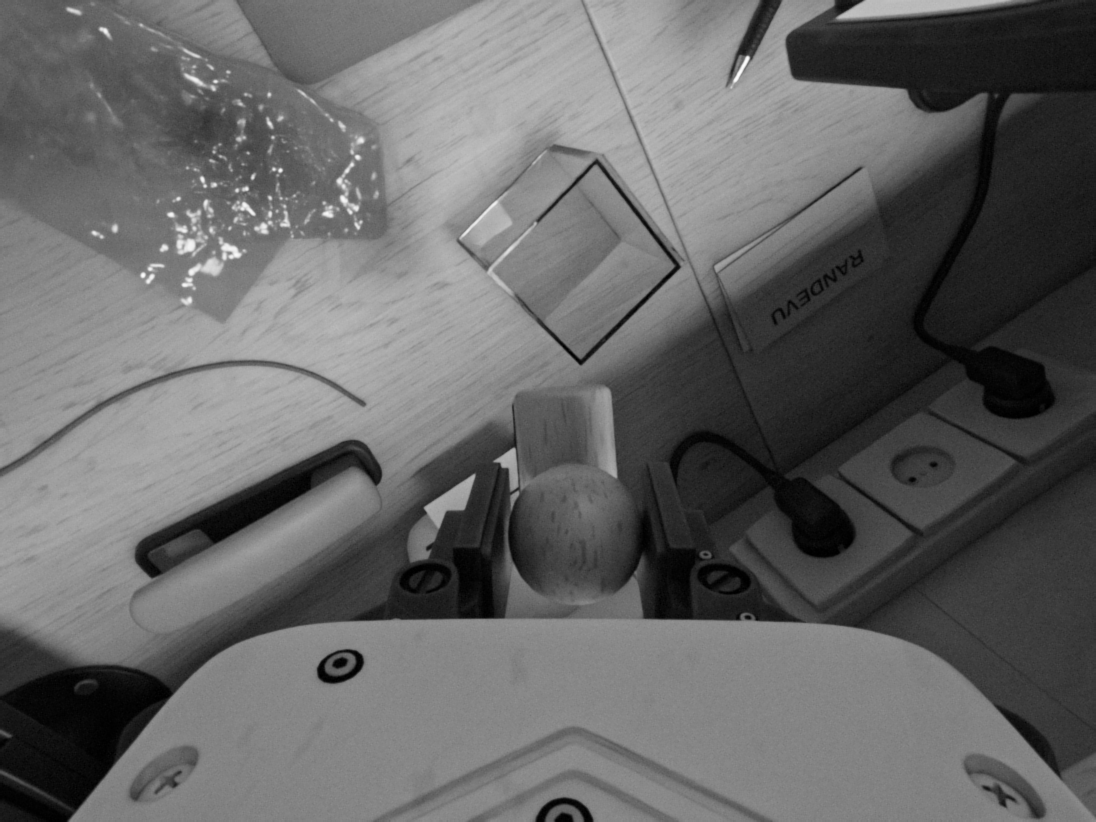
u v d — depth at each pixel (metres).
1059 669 0.360
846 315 0.496
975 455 0.436
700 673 0.075
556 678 0.074
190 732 0.070
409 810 0.060
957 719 0.070
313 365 0.376
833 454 0.541
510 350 0.414
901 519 0.429
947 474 0.444
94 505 0.368
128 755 0.069
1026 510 0.431
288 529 0.357
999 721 0.071
